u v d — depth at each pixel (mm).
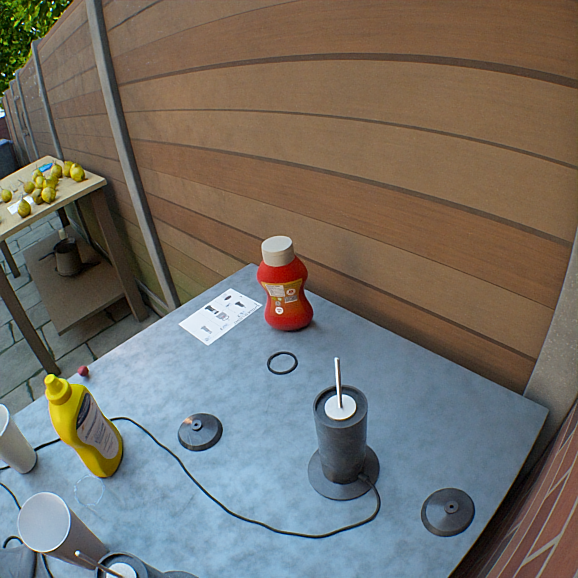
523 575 180
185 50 848
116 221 2017
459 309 648
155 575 282
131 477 521
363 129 618
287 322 732
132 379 699
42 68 2037
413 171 588
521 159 440
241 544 424
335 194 744
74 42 1384
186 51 847
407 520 420
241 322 798
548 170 416
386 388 611
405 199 628
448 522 393
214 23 726
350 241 778
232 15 678
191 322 817
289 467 519
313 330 750
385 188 648
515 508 493
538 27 321
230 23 695
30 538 328
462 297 632
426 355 653
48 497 376
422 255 658
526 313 541
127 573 267
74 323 1925
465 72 435
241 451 551
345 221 761
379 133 599
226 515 463
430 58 461
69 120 1945
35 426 608
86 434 476
